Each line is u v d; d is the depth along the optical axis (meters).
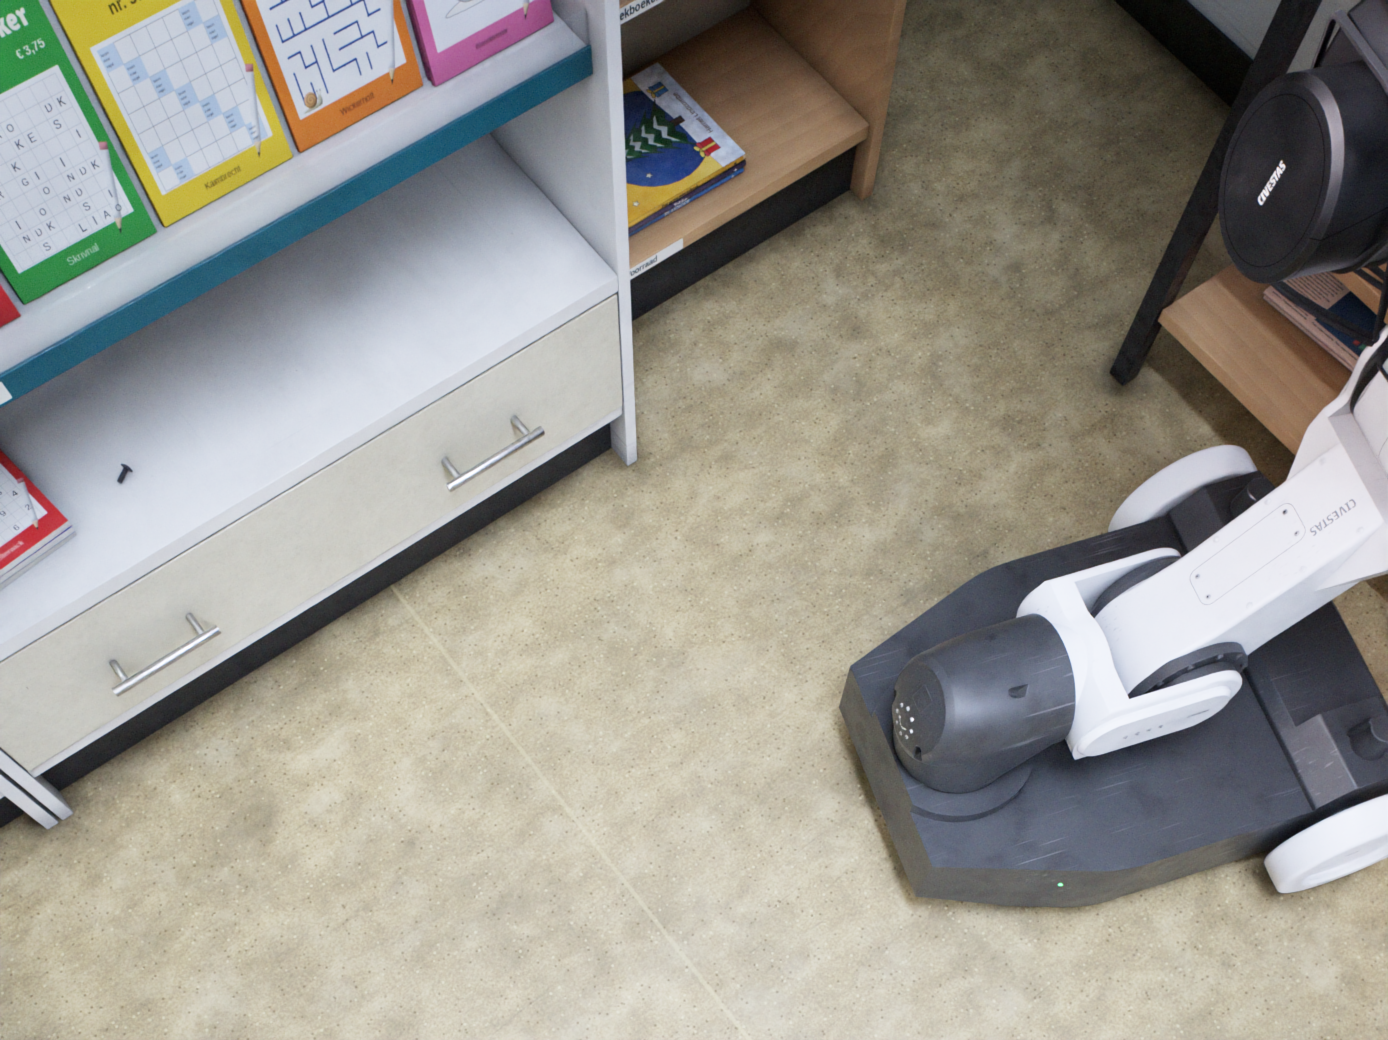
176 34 1.056
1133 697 1.367
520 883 1.616
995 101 1.950
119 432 1.396
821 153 1.772
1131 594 1.348
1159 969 1.593
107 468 1.384
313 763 1.657
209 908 1.605
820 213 1.893
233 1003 1.573
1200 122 1.943
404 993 1.578
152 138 1.101
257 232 1.156
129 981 1.579
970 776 1.400
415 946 1.594
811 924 1.605
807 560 1.741
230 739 1.665
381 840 1.630
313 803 1.643
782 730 1.674
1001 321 1.845
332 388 1.412
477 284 1.450
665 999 1.578
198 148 1.128
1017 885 1.498
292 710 1.677
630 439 1.730
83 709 1.488
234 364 1.420
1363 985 1.590
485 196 1.482
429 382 1.415
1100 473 1.780
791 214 1.867
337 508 1.479
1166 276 1.638
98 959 1.586
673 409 1.802
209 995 1.575
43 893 1.608
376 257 1.459
